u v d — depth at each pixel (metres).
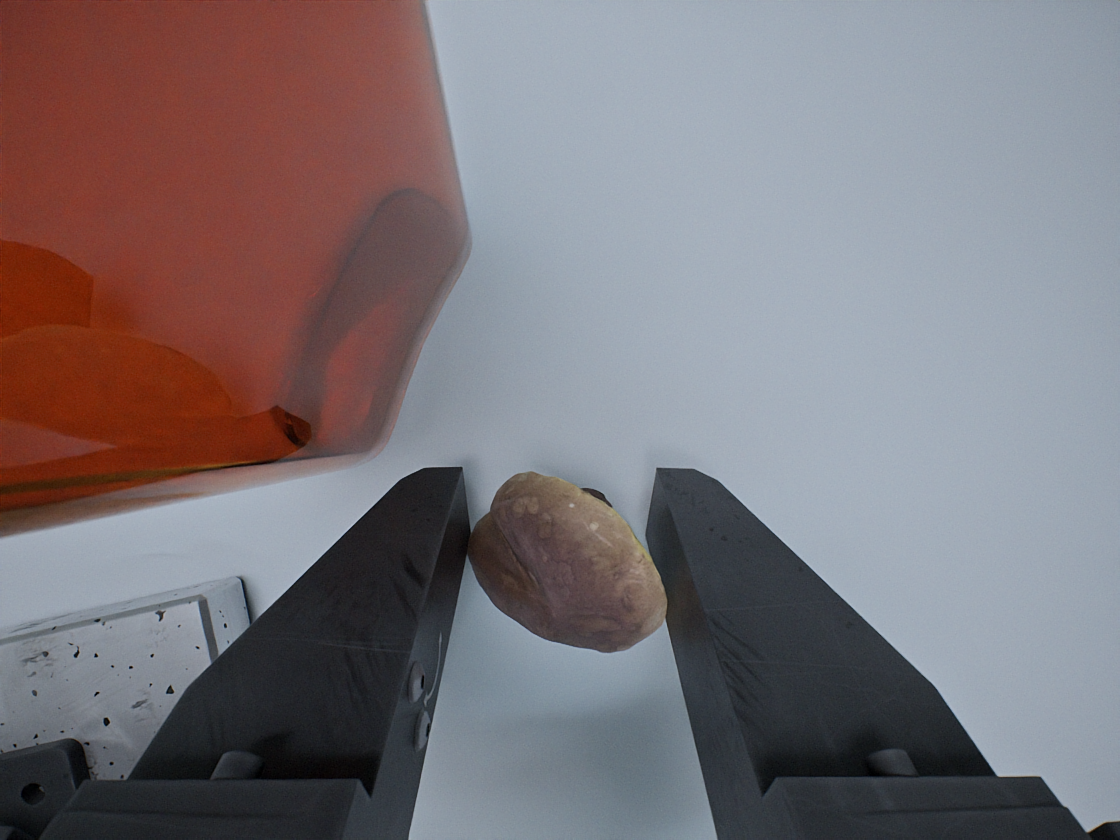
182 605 0.114
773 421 0.151
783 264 0.153
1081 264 0.165
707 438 0.148
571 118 0.147
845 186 0.156
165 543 0.131
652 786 0.143
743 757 0.063
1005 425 0.159
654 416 0.147
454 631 0.138
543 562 0.104
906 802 0.052
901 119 0.159
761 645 0.076
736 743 0.066
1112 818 0.159
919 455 0.156
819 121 0.156
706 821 0.144
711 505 0.106
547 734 0.140
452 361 0.141
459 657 0.138
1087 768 0.159
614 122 0.148
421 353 0.140
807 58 0.156
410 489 0.110
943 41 0.162
